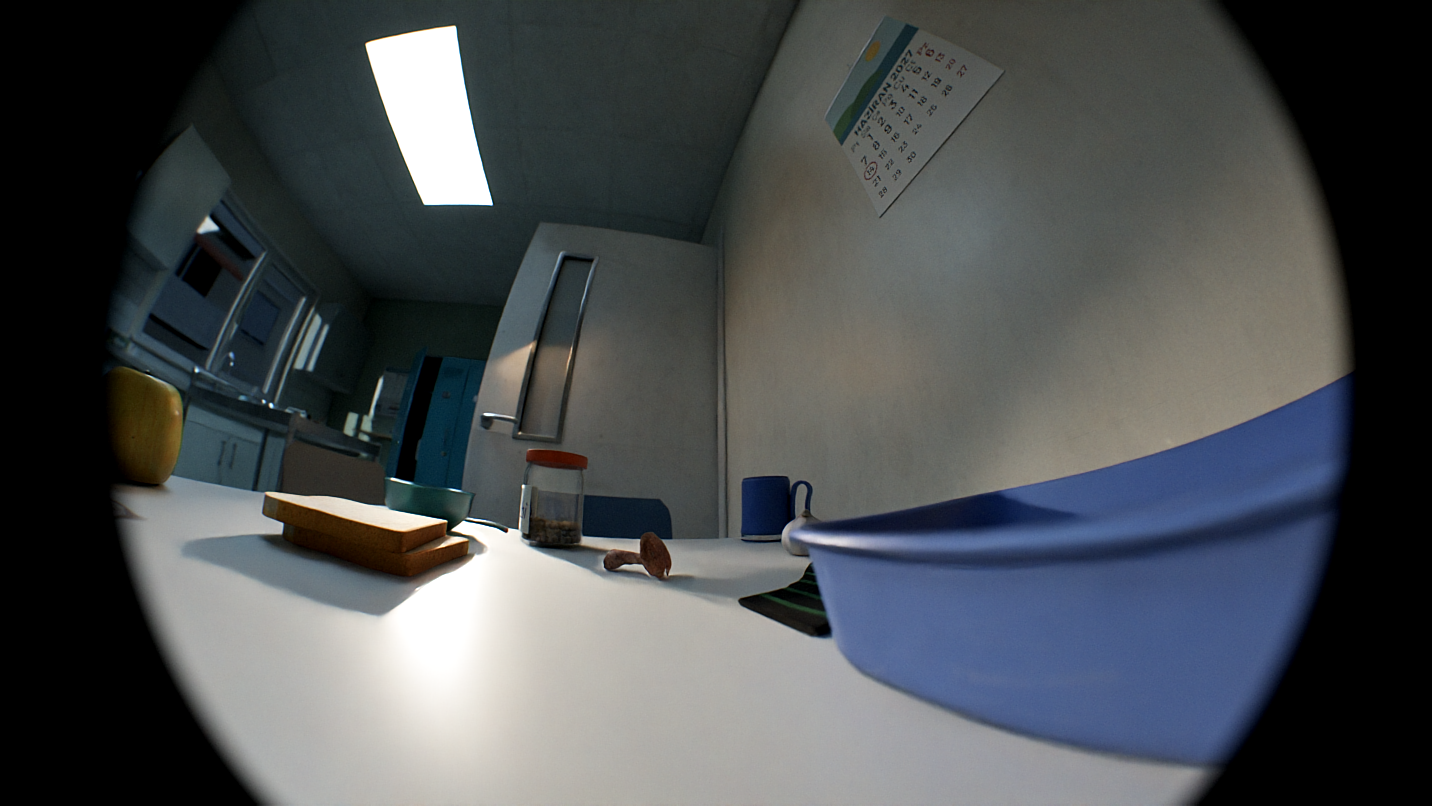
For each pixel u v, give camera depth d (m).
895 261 0.425
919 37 0.300
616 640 0.099
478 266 2.223
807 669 0.078
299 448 0.333
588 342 1.205
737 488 0.989
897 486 0.388
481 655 0.064
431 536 0.155
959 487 0.295
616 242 1.425
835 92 0.571
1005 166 0.234
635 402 1.183
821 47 0.622
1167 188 0.079
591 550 0.317
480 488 0.881
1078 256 0.174
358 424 1.866
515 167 1.471
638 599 0.157
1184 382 0.089
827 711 0.054
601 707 0.054
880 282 0.458
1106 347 0.155
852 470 0.485
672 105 1.280
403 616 0.066
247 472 0.601
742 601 0.150
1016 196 0.229
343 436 0.551
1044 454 0.206
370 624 0.051
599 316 1.260
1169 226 0.087
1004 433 0.252
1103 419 0.155
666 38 0.941
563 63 0.969
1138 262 0.120
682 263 1.499
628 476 1.077
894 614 0.056
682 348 1.330
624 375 1.206
